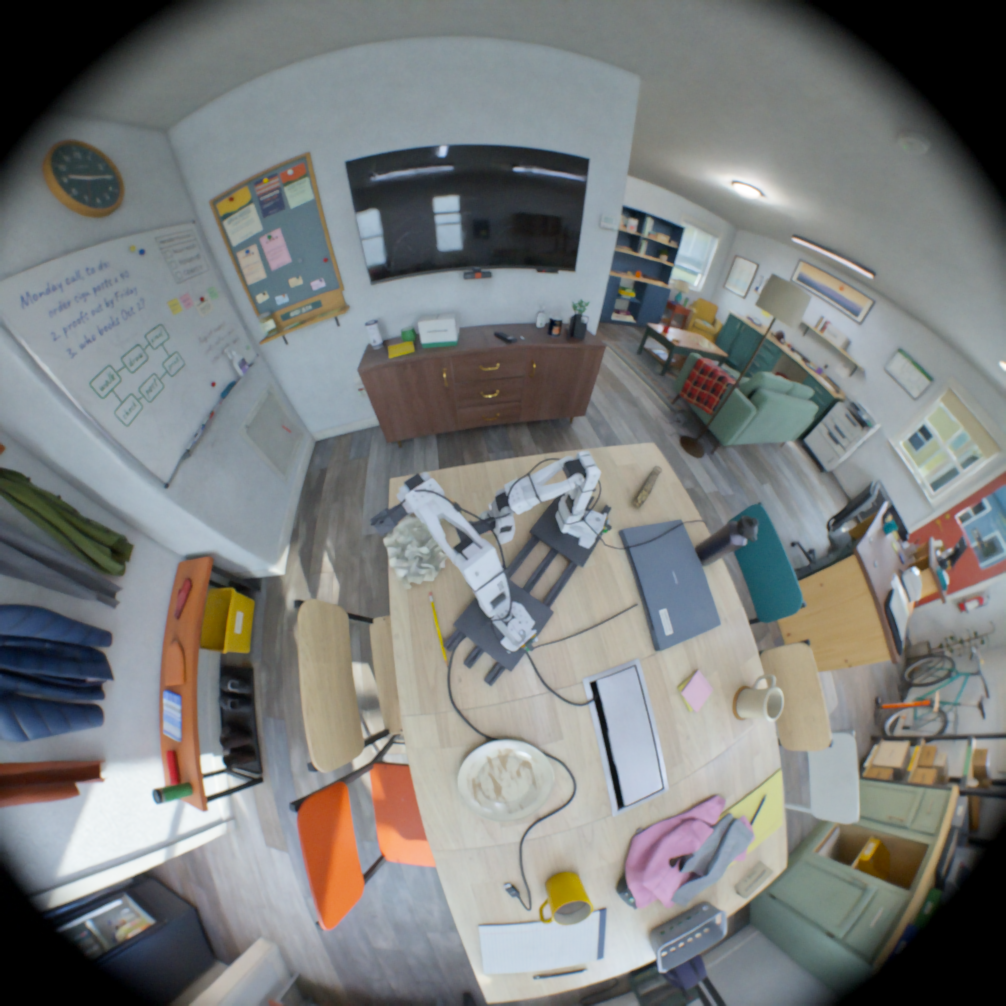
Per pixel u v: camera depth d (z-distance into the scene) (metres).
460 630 0.506
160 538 0.724
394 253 0.916
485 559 0.337
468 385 1.438
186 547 0.853
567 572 0.575
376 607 1.245
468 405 1.566
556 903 0.141
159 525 0.654
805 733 0.274
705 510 1.529
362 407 1.811
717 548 0.511
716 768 0.303
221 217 0.388
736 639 0.468
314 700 0.403
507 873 0.226
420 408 1.508
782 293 0.596
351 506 1.576
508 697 0.454
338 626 0.595
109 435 0.288
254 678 0.971
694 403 1.835
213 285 0.613
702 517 1.500
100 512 0.393
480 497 0.709
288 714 0.900
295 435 1.643
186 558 0.937
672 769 0.330
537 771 0.361
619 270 2.796
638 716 0.412
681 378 1.914
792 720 0.336
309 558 1.381
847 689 0.611
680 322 3.593
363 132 0.339
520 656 0.477
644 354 2.794
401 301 1.221
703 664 0.451
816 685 0.300
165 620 0.689
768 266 1.637
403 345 1.283
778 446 1.982
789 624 0.956
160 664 0.564
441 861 0.243
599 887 0.179
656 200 1.710
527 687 0.464
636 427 1.964
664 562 0.574
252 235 0.565
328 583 1.304
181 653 0.608
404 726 0.417
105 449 0.283
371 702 0.992
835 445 1.507
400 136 0.407
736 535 0.458
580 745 0.392
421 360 1.236
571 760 0.376
